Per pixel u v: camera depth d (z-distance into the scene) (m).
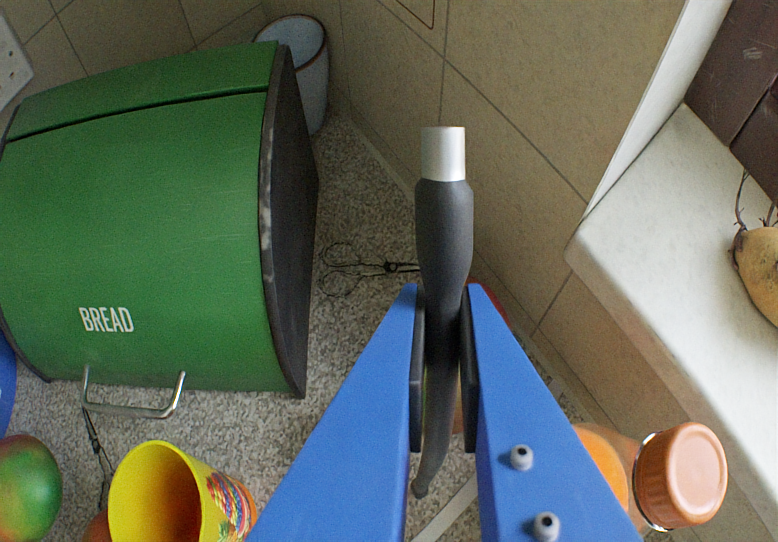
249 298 0.306
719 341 0.234
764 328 0.237
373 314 0.420
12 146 0.296
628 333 0.259
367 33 0.370
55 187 0.286
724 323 0.239
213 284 0.301
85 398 0.322
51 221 0.285
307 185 0.413
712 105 0.291
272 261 0.295
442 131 0.075
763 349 0.231
